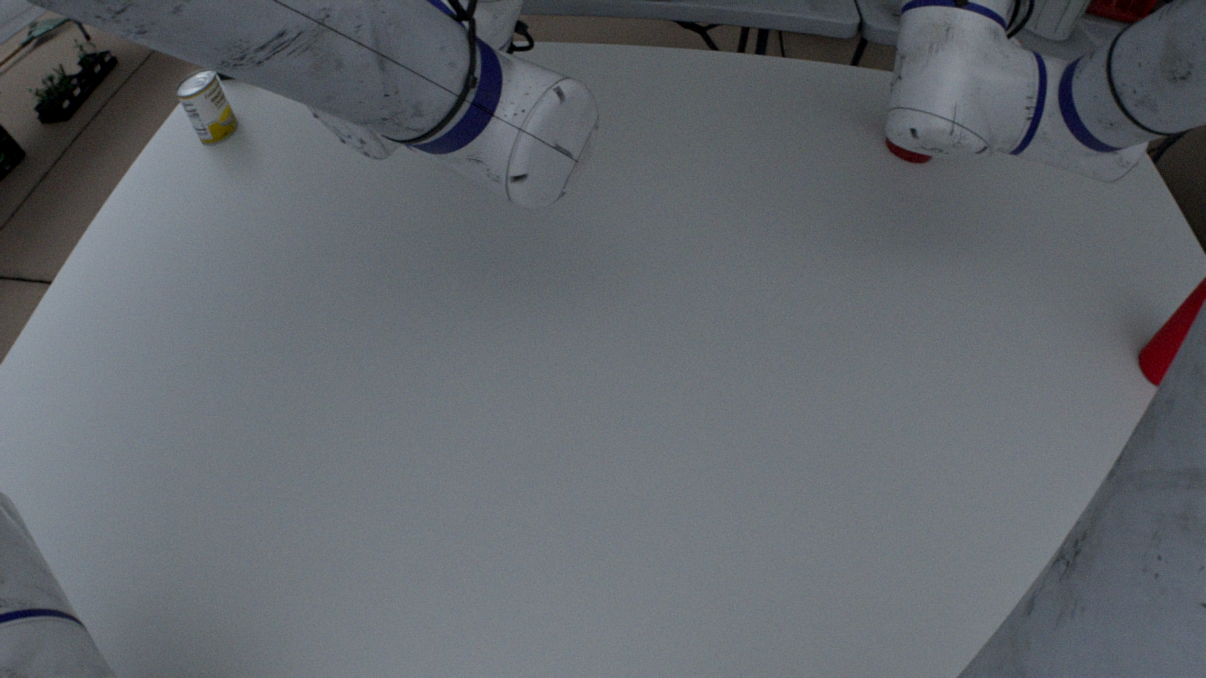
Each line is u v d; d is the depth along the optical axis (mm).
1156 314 762
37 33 3009
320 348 750
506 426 691
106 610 554
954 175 917
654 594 587
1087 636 118
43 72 2801
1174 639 96
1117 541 118
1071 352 729
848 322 762
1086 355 726
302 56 272
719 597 583
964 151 507
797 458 663
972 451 659
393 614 574
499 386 719
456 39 358
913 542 605
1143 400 683
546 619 574
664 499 642
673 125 976
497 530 625
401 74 326
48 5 182
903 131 513
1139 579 107
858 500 634
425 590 589
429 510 636
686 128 972
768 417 692
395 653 552
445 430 688
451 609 579
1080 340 739
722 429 685
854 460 660
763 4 1311
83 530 605
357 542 615
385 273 816
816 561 599
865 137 964
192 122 954
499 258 826
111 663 523
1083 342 737
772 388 712
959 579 579
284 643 552
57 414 693
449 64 353
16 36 3115
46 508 617
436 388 718
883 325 758
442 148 409
